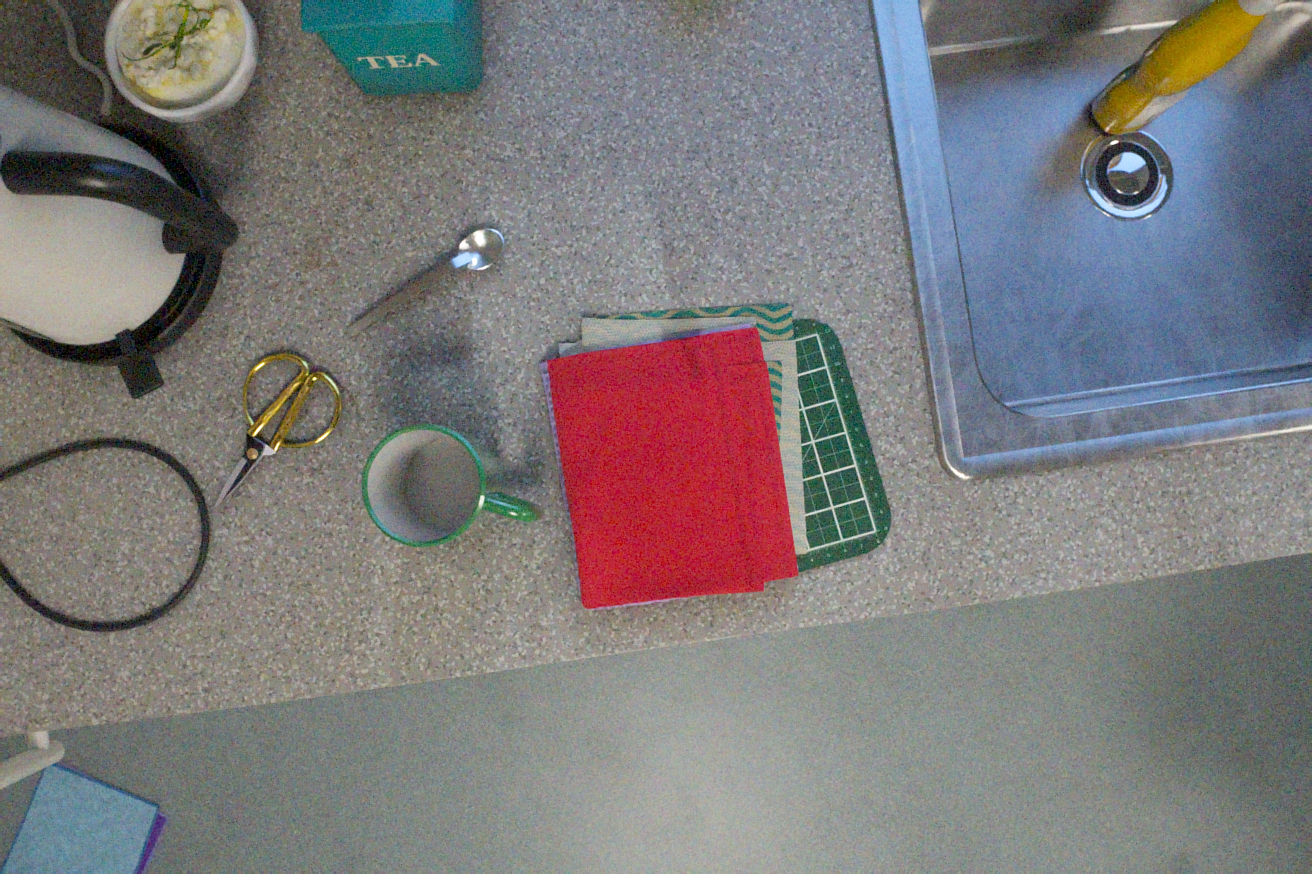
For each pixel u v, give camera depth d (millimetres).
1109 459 686
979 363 862
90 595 690
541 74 701
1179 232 865
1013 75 871
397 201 699
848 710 1584
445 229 698
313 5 584
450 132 700
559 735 1586
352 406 694
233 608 689
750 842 1577
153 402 695
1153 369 861
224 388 695
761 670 1587
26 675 688
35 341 676
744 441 669
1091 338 862
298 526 691
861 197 697
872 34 701
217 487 692
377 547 690
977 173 868
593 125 700
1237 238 865
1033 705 1583
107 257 589
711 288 695
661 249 696
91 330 635
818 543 686
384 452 611
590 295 695
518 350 694
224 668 687
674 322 691
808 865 1576
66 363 696
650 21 702
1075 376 861
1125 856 1573
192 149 701
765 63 701
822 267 695
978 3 801
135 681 687
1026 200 867
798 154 698
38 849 1580
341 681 687
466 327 695
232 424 694
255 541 691
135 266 617
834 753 1582
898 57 697
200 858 1582
